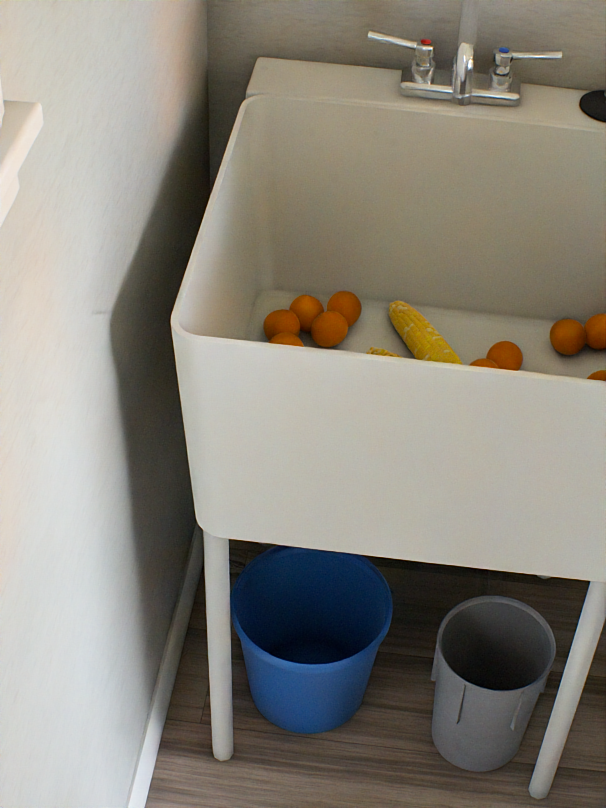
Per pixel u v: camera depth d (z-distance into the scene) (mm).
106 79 1293
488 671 2040
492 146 1737
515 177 1763
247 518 1581
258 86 1747
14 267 1075
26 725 1265
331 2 1743
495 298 1896
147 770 1924
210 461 1515
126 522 1646
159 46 1512
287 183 1817
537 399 1375
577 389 1357
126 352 1537
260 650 1877
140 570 1772
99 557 1514
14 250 1069
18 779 1254
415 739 2028
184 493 2066
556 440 1415
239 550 2292
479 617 1956
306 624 2133
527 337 1886
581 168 1739
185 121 1724
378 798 1952
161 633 1994
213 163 1947
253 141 1766
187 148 1761
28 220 1097
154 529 1843
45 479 1246
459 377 1367
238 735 2025
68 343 1274
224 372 1408
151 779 1964
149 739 1928
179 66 1640
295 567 2051
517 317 1911
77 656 1454
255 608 2047
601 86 1772
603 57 1742
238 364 1397
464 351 1860
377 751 2011
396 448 1458
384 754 2008
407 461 1470
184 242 1822
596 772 1990
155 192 1592
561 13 1707
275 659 1868
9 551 1151
